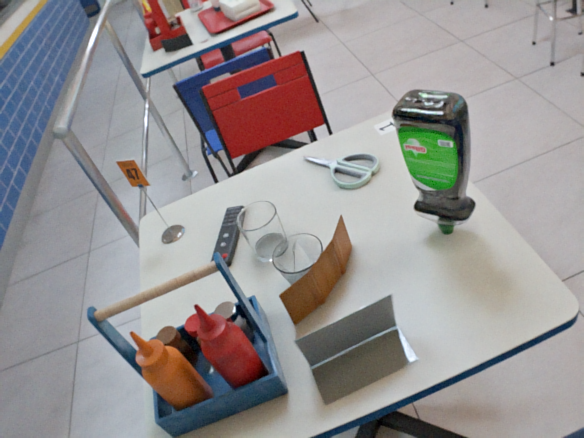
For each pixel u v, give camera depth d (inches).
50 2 188.48
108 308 25.85
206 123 69.76
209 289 37.61
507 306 28.72
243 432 28.09
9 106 127.64
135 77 91.13
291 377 29.88
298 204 41.72
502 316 28.36
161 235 44.22
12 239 107.61
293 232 39.39
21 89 138.26
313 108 61.60
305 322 32.63
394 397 26.91
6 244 104.52
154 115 96.66
